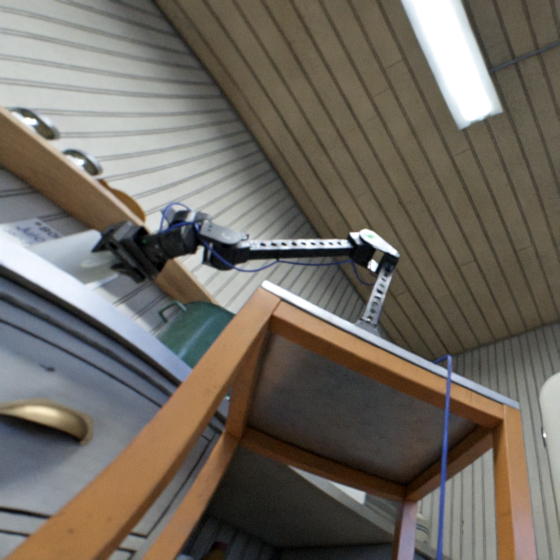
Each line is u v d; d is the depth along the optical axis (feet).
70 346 1.480
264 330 1.280
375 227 7.218
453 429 1.927
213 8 4.659
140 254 1.798
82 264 1.720
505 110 5.766
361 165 6.362
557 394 4.426
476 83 4.951
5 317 1.349
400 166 6.414
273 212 6.010
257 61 5.072
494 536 5.436
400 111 5.750
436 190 6.746
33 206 2.798
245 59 5.052
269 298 1.316
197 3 4.630
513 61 5.183
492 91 4.965
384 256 3.097
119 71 3.856
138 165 3.693
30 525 1.252
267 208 5.864
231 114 5.439
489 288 8.219
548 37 4.971
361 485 2.180
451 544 5.605
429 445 2.032
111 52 3.857
